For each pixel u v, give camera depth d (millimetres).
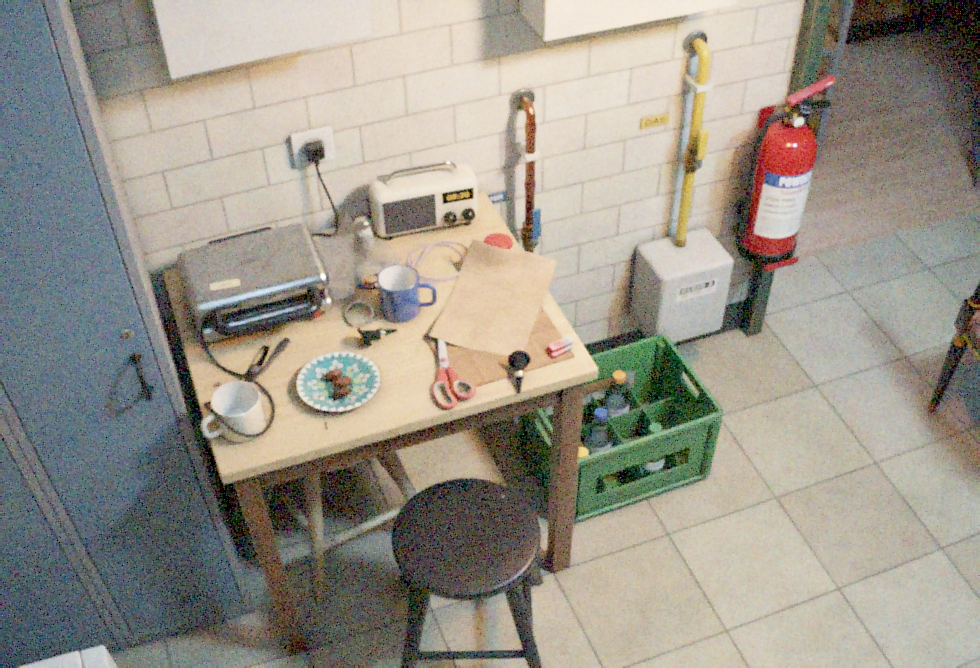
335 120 2276
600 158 2606
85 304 1806
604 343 3096
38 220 1662
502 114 2416
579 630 2587
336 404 2089
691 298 2843
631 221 2792
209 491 2246
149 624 2501
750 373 3143
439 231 2448
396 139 2364
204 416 2088
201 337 2170
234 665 2531
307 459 2044
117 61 2009
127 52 2003
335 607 2639
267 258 2225
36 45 1466
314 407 2074
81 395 1942
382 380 2145
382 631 2593
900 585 2646
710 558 2718
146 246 2327
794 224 2752
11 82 1490
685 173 2667
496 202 2584
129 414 2017
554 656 2540
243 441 2038
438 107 2344
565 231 2736
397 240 2430
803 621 2587
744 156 2769
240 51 1919
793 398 3075
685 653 2538
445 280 2335
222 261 2221
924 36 4431
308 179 2357
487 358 2176
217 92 2132
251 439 2042
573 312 2958
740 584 2664
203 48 1889
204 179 2263
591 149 2577
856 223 3596
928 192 3708
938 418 3013
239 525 2808
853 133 3948
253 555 2744
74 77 1520
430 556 2218
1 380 1853
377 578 2695
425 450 2971
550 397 2215
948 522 2771
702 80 2465
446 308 2276
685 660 2525
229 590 2513
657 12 2198
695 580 2675
